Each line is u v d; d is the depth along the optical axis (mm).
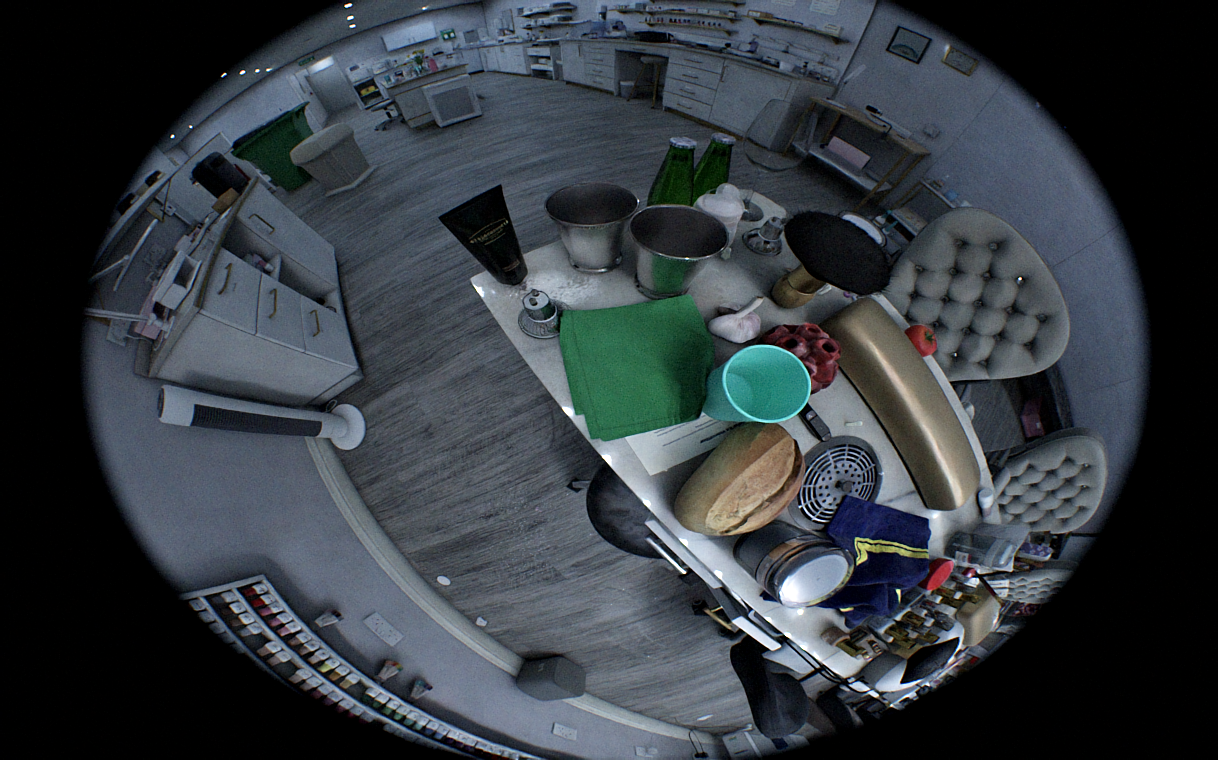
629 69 1794
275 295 607
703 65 1205
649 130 1791
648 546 518
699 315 332
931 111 596
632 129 1791
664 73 1841
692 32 1094
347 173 1458
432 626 567
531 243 1323
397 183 1572
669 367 319
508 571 841
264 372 632
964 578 135
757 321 307
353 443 969
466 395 1077
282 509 511
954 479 213
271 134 905
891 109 823
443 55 2381
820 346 251
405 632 451
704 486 224
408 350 1134
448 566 829
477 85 2704
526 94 2272
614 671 625
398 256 1311
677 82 1531
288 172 1498
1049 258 558
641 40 1256
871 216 1385
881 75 601
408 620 521
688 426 302
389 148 1851
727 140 244
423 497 932
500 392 1085
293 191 1748
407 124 2110
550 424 1050
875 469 281
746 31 833
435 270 1273
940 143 763
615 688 560
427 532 879
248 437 560
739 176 1572
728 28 877
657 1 767
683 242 311
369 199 1522
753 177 1579
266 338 552
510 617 750
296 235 855
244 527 320
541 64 2445
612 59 1611
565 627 743
